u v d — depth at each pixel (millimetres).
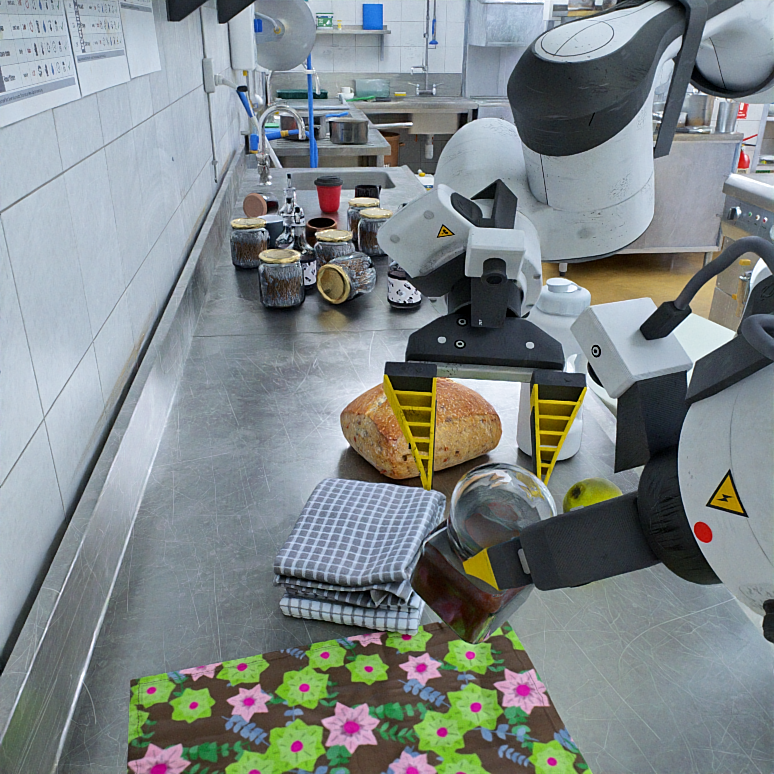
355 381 1261
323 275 1583
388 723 640
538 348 513
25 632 597
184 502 936
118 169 1075
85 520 732
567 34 510
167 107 1508
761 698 669
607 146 522
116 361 1017
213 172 2271
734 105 4519
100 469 816
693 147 4575
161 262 1371
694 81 671
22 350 682
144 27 1294
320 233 1718
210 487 967
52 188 784
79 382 849
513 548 307
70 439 808
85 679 681
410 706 656
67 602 653
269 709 652
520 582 303
